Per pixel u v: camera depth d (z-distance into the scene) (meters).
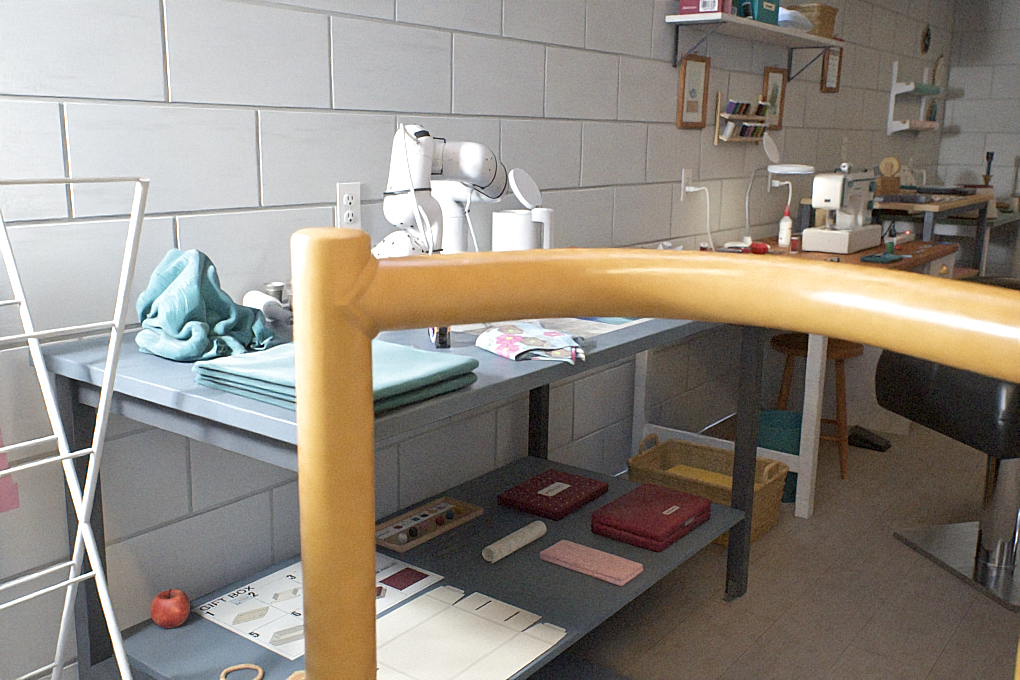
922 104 5.792
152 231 1.818
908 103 5.614
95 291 1.744
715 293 1.069
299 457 1.020
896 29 5.234
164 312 1.580
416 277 1.002
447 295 1.016
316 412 0.988
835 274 1.007
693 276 1.076
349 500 1.011
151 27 1.761
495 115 2.589
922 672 2.200
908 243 4.034
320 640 1.044
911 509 3.157
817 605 2.499
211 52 1.867
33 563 1.723
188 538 1.980
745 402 2.433
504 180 2.064
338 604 1.033
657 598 2.516
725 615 2.436
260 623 1.875
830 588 2.594
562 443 3.092
